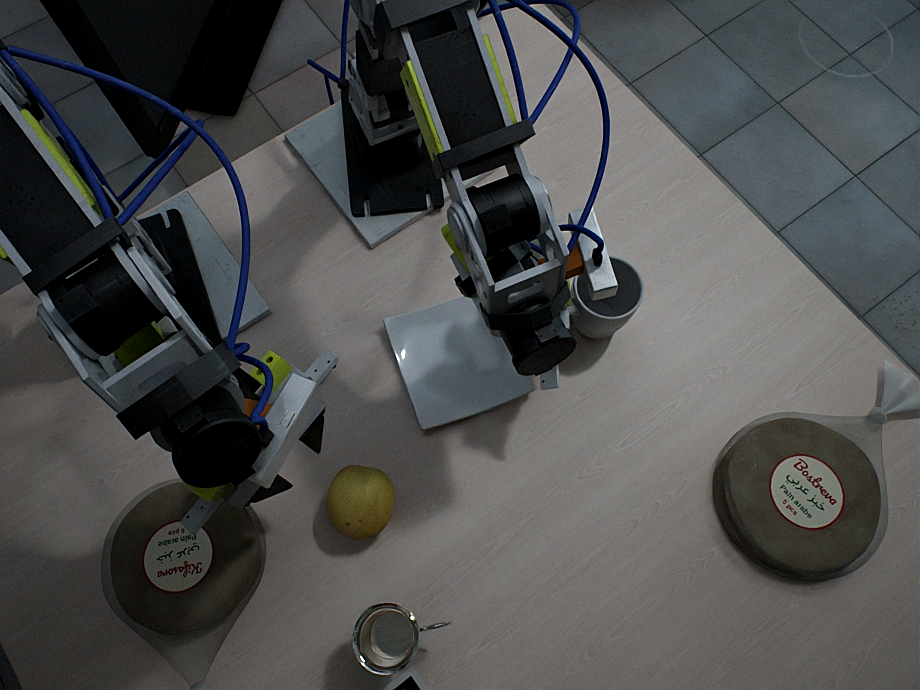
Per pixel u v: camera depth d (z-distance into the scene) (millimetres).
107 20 1644
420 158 983
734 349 926
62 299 477
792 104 2163
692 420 893
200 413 491
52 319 487
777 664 797
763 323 939
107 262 499
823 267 1973
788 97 2172
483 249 602
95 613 807
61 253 492
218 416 500
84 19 1556
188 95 2056
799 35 2256
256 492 664
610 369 915
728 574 829
